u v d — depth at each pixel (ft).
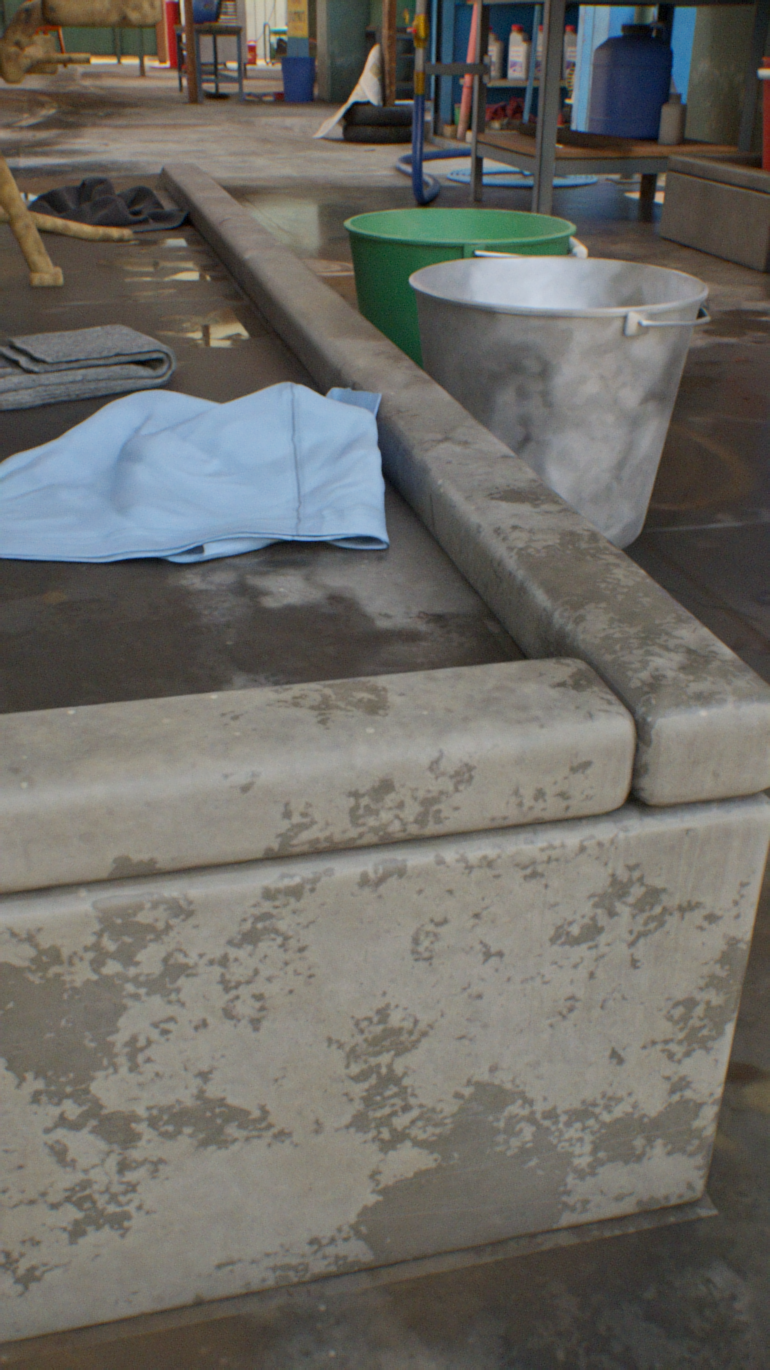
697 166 9.843
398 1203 1.731
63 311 4.143
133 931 1.417
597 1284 1.778
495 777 1.439
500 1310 1.741
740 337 7.215
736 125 12.310
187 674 1.851
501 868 1.503
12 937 1.382
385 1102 1.636
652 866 1.559
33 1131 1.516
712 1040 1.732
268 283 3.903
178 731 1.409
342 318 3.382
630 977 1.638
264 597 2.104
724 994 1.695
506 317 3.741
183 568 2.211
